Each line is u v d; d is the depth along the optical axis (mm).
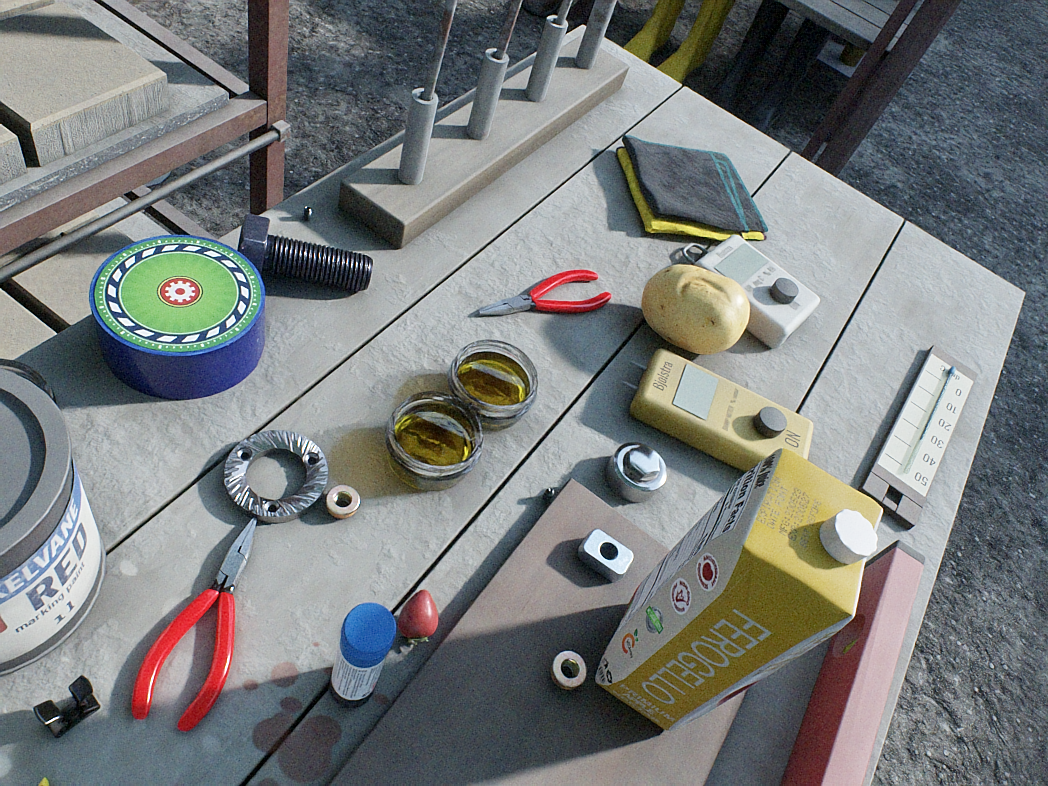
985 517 1833
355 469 537
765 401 632
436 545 518
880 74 2127
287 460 528
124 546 468
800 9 2203
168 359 499
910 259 854
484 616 485
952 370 738
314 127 2058
